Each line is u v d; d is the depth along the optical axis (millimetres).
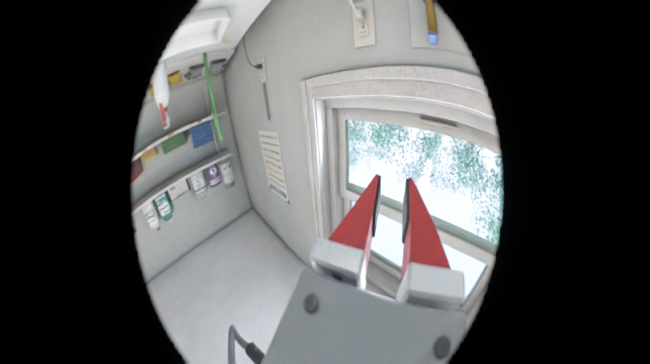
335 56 435
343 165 701
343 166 703
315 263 71
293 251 1312
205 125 1064
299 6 443
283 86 673
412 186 88
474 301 383
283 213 1179
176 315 779
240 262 1260
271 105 803
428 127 387
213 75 1216
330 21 394
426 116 381
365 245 71
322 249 72
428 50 248
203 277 1116
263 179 1271
